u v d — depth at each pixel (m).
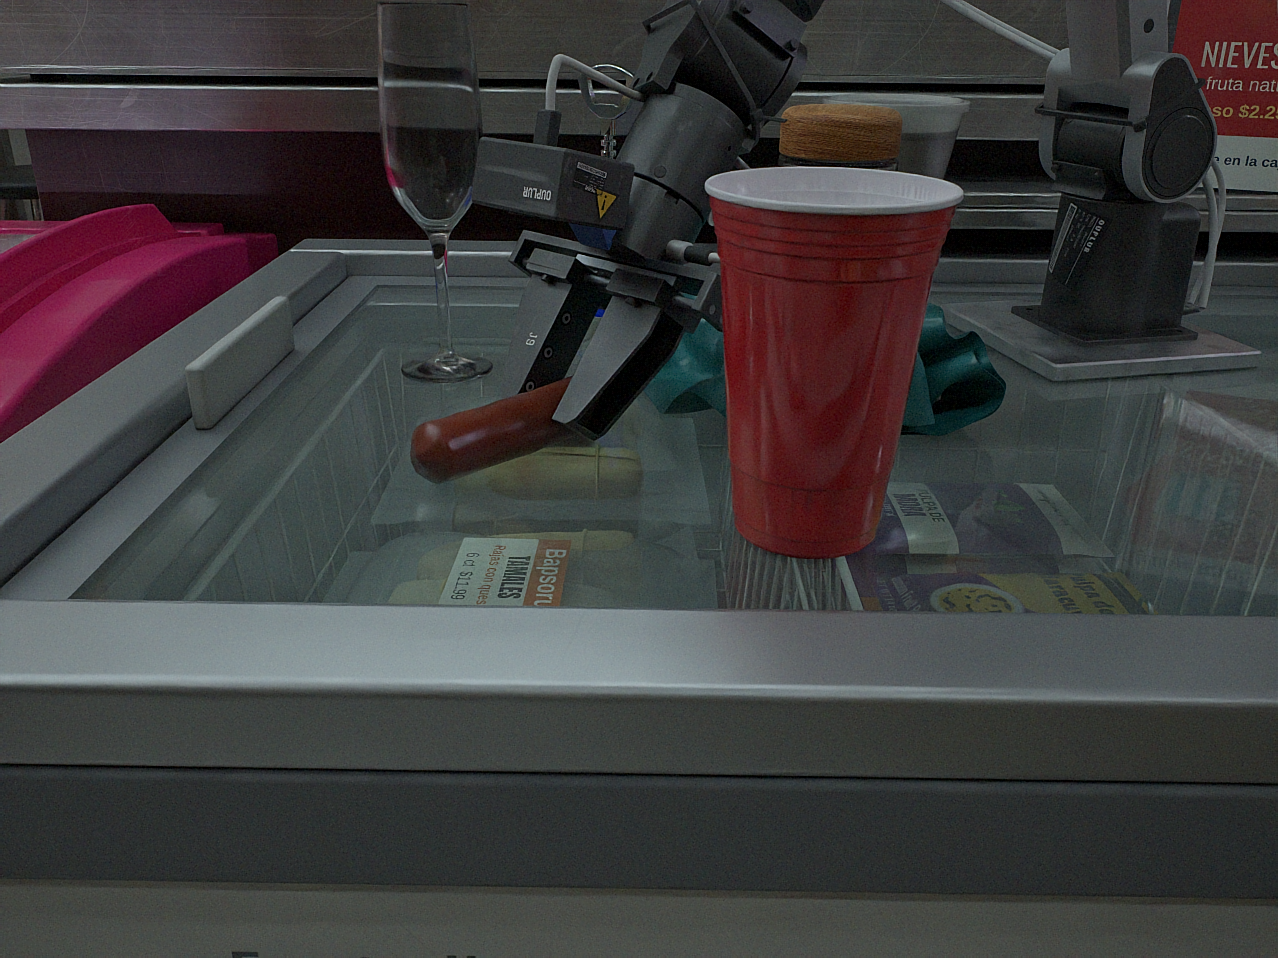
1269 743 0.328
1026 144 1.090
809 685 0.327
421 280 0.888
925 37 0.969
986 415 0.585
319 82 1.034
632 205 0.542
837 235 0.379
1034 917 0.366
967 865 0.349
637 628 0.355
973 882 0.352
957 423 0.582
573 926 0.370
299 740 0.332
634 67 0.982
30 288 0.775
